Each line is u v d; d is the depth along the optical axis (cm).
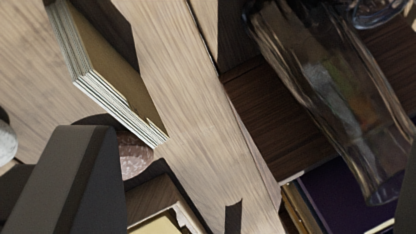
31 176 5.9
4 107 45.4
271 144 49.7
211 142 65.3
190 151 64.9
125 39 44.9
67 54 36.2
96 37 40.9
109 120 53.0
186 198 75.3
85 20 40.7
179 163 66.2
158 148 61.3
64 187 5.7
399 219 7.6
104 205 6.5
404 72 49.8
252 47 53.2
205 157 67.8
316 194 49.0
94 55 37.1
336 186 48.8
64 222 5.2
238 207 86.4
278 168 48.5
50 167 6.0
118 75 40.7
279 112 51.0
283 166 48.5
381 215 46.7
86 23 40.4
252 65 54.1
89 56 35.6
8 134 45.0
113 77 38.7
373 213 46.9
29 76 43.7
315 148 48.5
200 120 60.2
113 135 7.0
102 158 6.4
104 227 6.6
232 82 53.7
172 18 45.2
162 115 56.2
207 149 66.3
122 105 39.4
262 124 50.9
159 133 44.7
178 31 46.8
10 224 5.2
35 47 41.5
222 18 47.8
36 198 5.5
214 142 65.6
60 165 6.0
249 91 52.8
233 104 52.7
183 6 44.6
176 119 58.0
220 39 50.1
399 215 7.6
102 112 51.5
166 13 44.4
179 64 50.6
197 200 77.5
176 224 76.7
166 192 65.1
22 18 38.7
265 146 49.8
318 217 53.8
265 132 50.4
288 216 92.2
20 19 38.7
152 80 50.8
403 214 7.4
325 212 48.1
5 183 6.4
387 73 50.2
